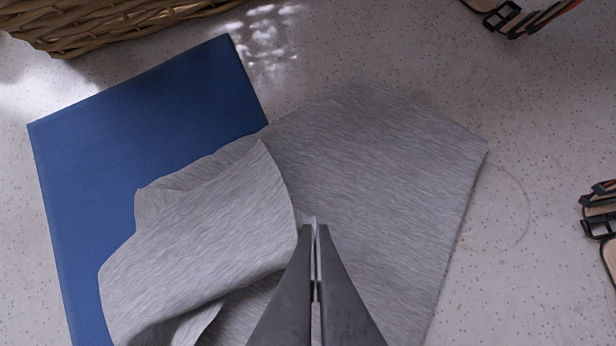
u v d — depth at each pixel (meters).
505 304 0.131
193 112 0.161
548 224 0.137
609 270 0.127
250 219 0.128
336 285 0.077
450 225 0.136
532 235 0.136
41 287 0.148
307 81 0.163
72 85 0.174
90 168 0.157
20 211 0.158
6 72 0.180
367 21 0.169
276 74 0.166
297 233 0.114
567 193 0.139
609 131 0.145
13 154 0.166
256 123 0.158
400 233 0.138
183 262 0.127
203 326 0.118
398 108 0.140
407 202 0.139
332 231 0.133
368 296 0.132
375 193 0.139
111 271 0.134
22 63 0.181
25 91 0.176
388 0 0.171
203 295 0.121
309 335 0.063
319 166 0.137
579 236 0.135
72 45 0.168
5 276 0.150
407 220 0.139
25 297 0.147
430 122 0.140
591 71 0.152
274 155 0.142
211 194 0.134
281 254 0.116
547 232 0.136
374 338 0.061
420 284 0.132
